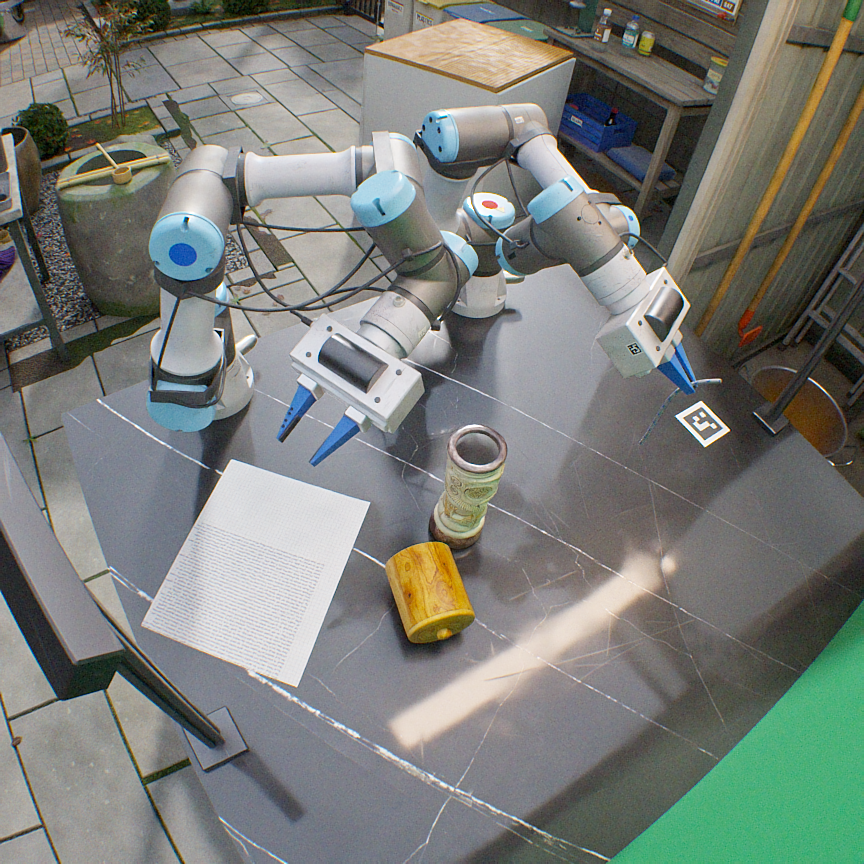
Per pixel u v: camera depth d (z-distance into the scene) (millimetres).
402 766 653
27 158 2422
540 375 1072
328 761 647
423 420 981
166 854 1168
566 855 597
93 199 1827
